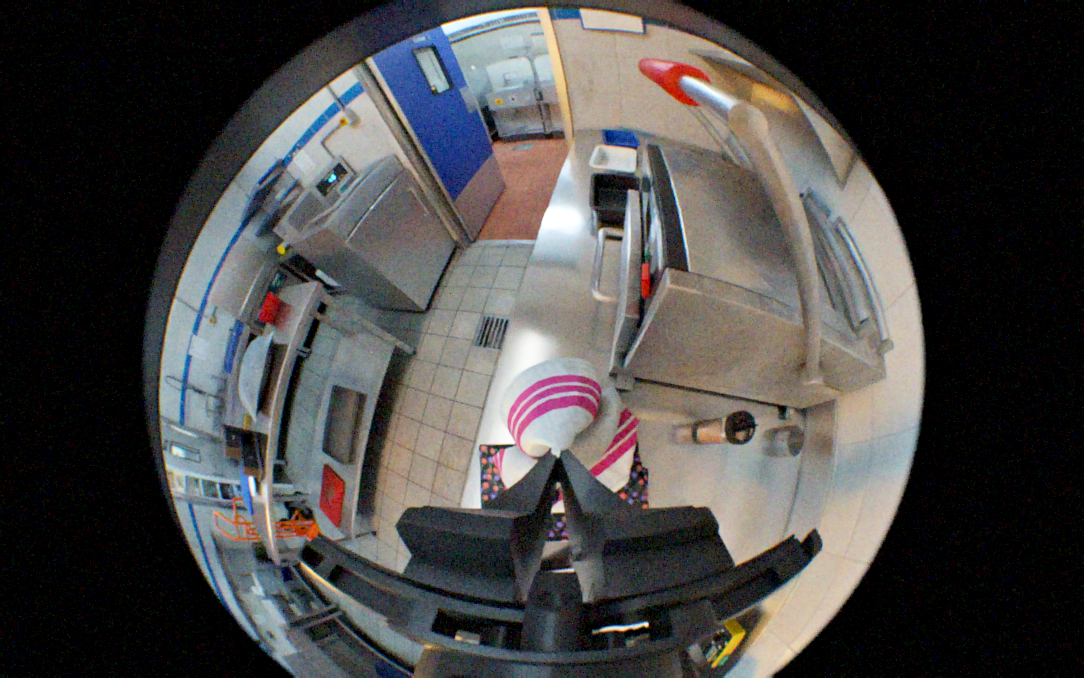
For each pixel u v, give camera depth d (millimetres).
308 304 733
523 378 230
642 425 365
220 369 1005
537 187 1921
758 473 284
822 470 180
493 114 1962
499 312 1546
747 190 167
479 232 1844
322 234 804
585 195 550
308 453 1576
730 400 339
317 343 1959
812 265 53
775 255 138
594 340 424
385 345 1359
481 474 380
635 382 388
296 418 1745
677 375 316
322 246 912
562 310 454
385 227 1072
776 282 131
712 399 349
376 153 884
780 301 127
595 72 412
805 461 240
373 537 1234
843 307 100
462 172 1364
